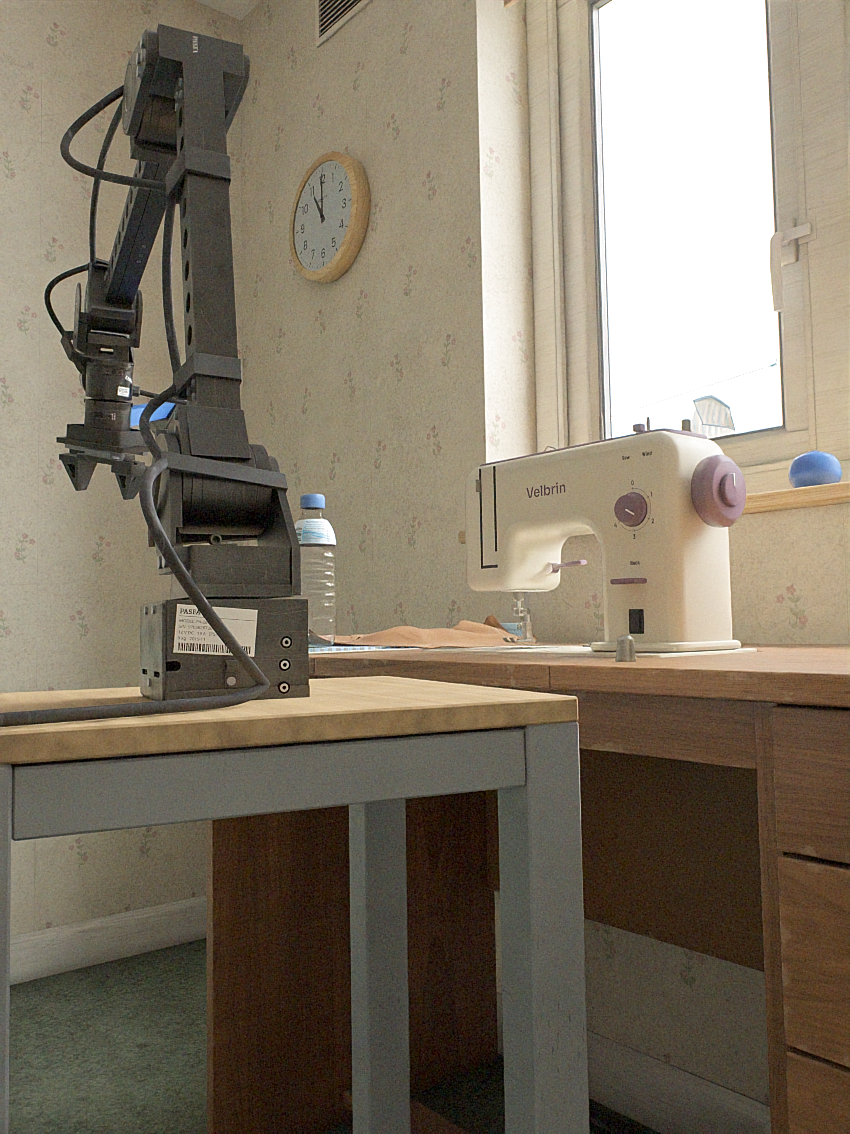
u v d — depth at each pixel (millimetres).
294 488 2344
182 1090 1603
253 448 696
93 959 2206
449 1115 1506
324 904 1487
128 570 2332
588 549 1607
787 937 670
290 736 522
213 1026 1358
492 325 1842
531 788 588
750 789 1305
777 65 1532
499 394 1842
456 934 1651
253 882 1412
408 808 1602
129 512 2342
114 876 2264
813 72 1461
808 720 662
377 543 2072
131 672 2321
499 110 1890
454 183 1904
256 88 2550
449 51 1927
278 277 2432
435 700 596
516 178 1909
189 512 667
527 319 1905
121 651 2308
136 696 675
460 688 698
